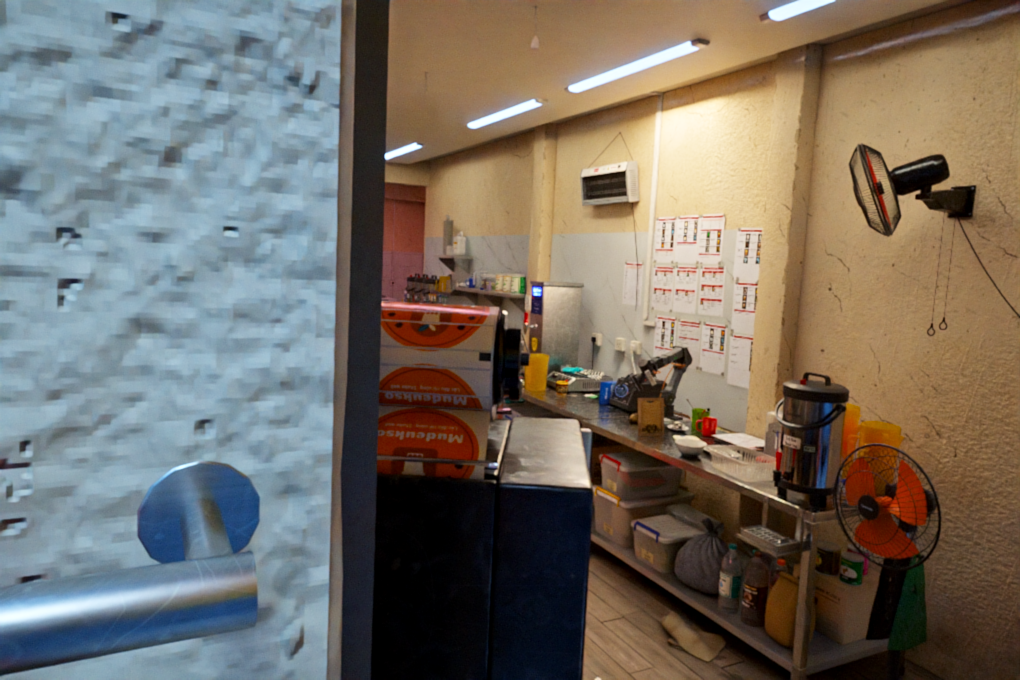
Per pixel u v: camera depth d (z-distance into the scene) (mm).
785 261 3685
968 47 2995
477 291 6833
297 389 232
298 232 227
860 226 3437
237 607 167
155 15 202
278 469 232
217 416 222
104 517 211
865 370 3417
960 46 3023
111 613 156
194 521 206
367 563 424
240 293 221
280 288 226
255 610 170
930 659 3153
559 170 5906
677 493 4082
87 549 210
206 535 194
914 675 3121
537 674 657
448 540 648
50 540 205
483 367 675
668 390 4261
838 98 3544
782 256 3702
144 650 220
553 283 5257
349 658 426
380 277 408
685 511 3888
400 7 3118
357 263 401
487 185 7143
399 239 14693
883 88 3331
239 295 221
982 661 2961
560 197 5894
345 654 425
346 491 413
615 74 3940
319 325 233
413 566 652
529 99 4745
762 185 3975
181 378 216
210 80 210
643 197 4917
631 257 5034
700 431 3932
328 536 242
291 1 218
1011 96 2849
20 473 200
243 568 171
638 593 3756
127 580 161
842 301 3526
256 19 214
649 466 3927
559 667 655
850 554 3079
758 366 3849
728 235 4200
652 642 3275
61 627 152
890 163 3300
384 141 401
